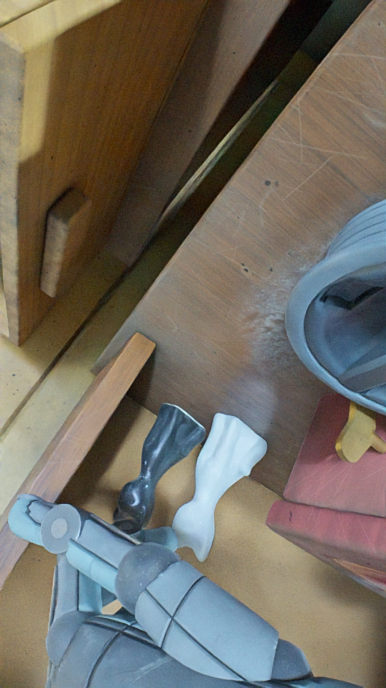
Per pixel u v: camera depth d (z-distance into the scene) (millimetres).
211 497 299
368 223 110
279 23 192
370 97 92
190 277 193
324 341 134
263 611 413
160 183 316
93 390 268
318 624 433
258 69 347
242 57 206
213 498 300
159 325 251
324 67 92
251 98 503
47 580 343
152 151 293
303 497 183
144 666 105
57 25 99
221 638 108
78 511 156
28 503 169
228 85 224
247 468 307
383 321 125
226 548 418
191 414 371
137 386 381
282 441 315
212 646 106
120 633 116
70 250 228
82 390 425
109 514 382
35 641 323
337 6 690
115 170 257
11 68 99
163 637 112
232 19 191
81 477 382
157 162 299
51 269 242
